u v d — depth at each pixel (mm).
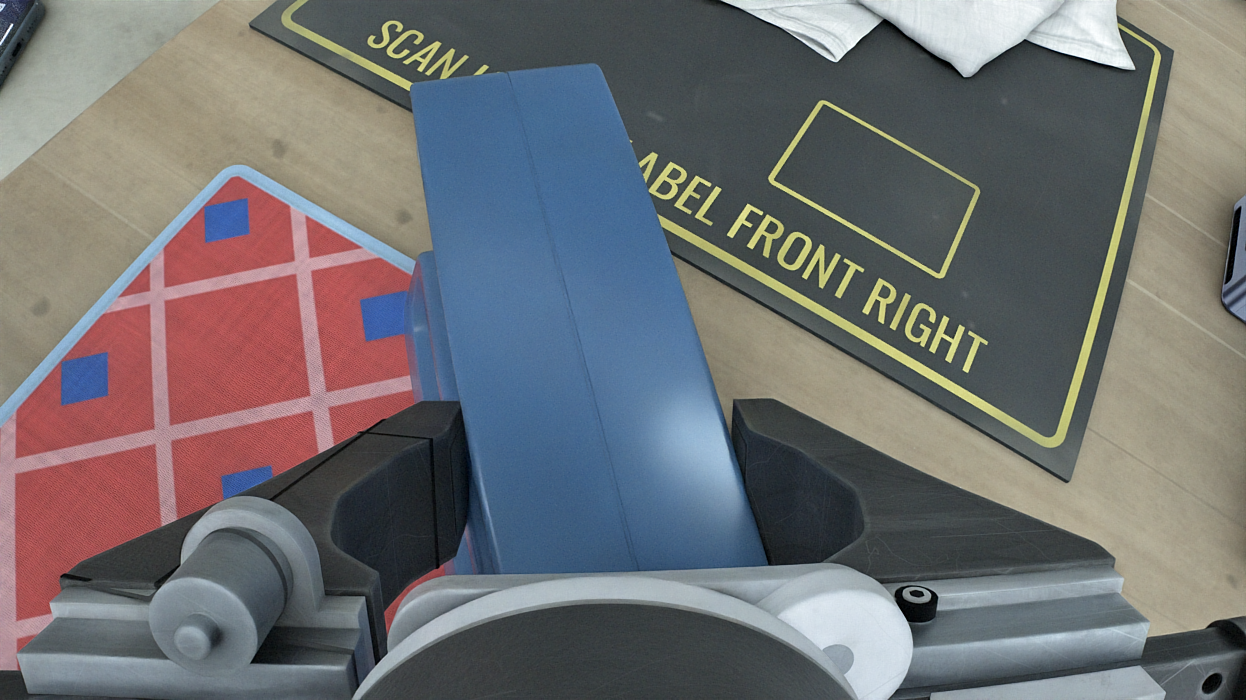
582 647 61
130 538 203
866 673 79
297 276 246
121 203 248
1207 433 287
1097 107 352
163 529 107
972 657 94
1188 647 100
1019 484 263
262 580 83
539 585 71
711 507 159
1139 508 267
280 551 89
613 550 152
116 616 89
